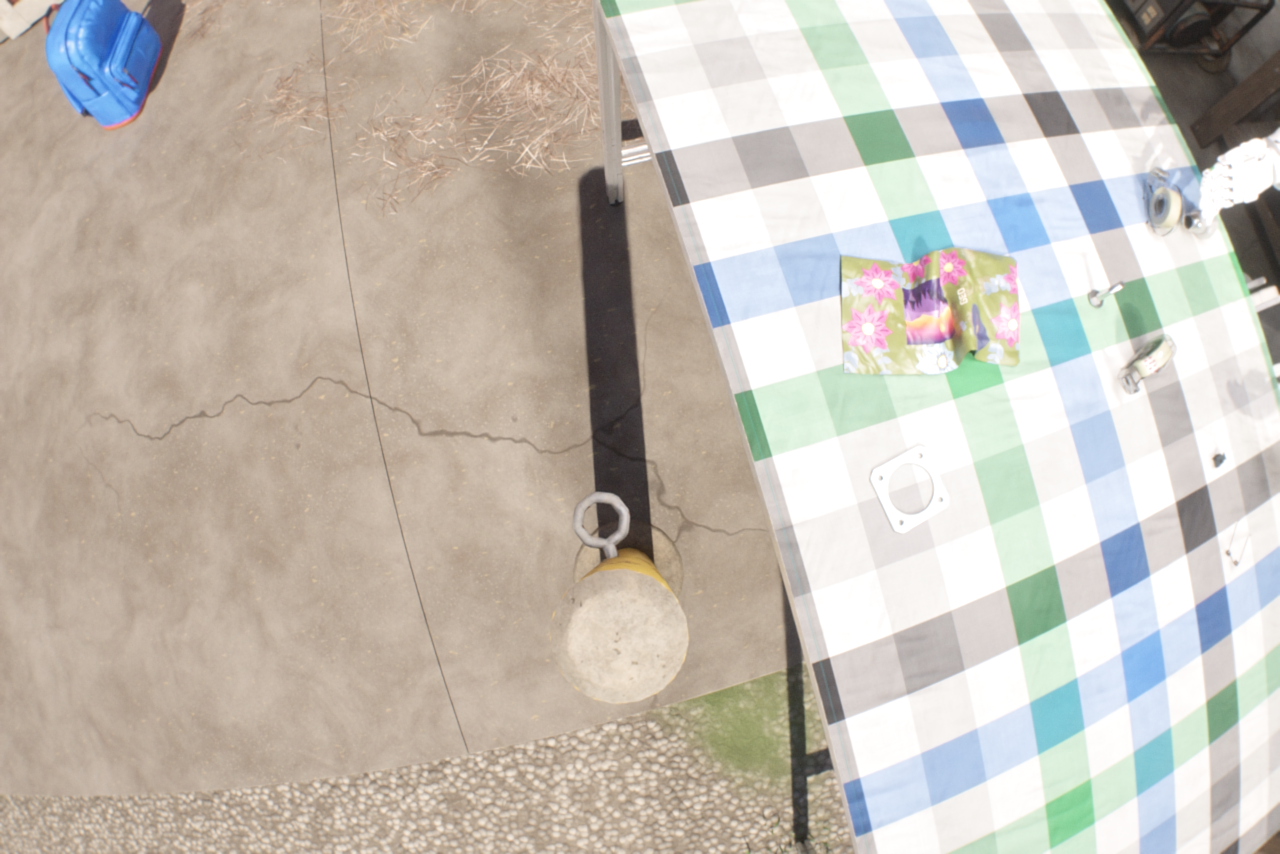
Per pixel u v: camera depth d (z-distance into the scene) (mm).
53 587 1466
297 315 1598
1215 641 704
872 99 818
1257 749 673
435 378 1575
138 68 1586
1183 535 729
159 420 1550
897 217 790
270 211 1645
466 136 1678
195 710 1430
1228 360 770
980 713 696
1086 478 741
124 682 1432
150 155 1681
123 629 1457
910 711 697
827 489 737
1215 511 734
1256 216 1702
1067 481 740
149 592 1476
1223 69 1691
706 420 1566
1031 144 814
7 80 1767
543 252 1626
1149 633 708
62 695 1414
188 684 1441
